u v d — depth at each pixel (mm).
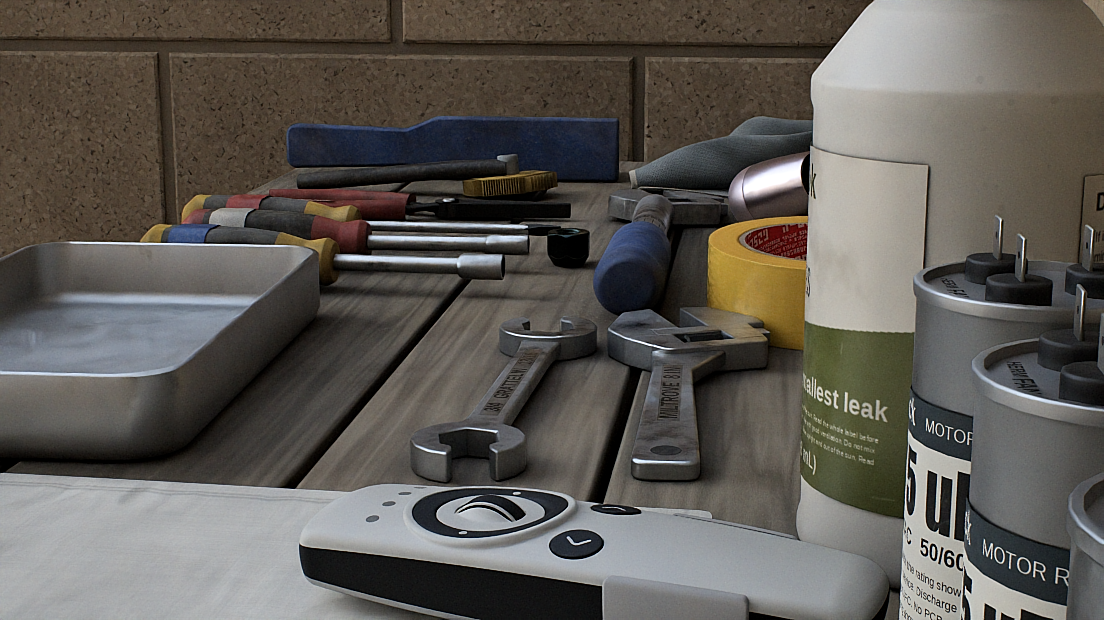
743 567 415
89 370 690
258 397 662
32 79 1477
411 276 890
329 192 1092
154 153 1478
